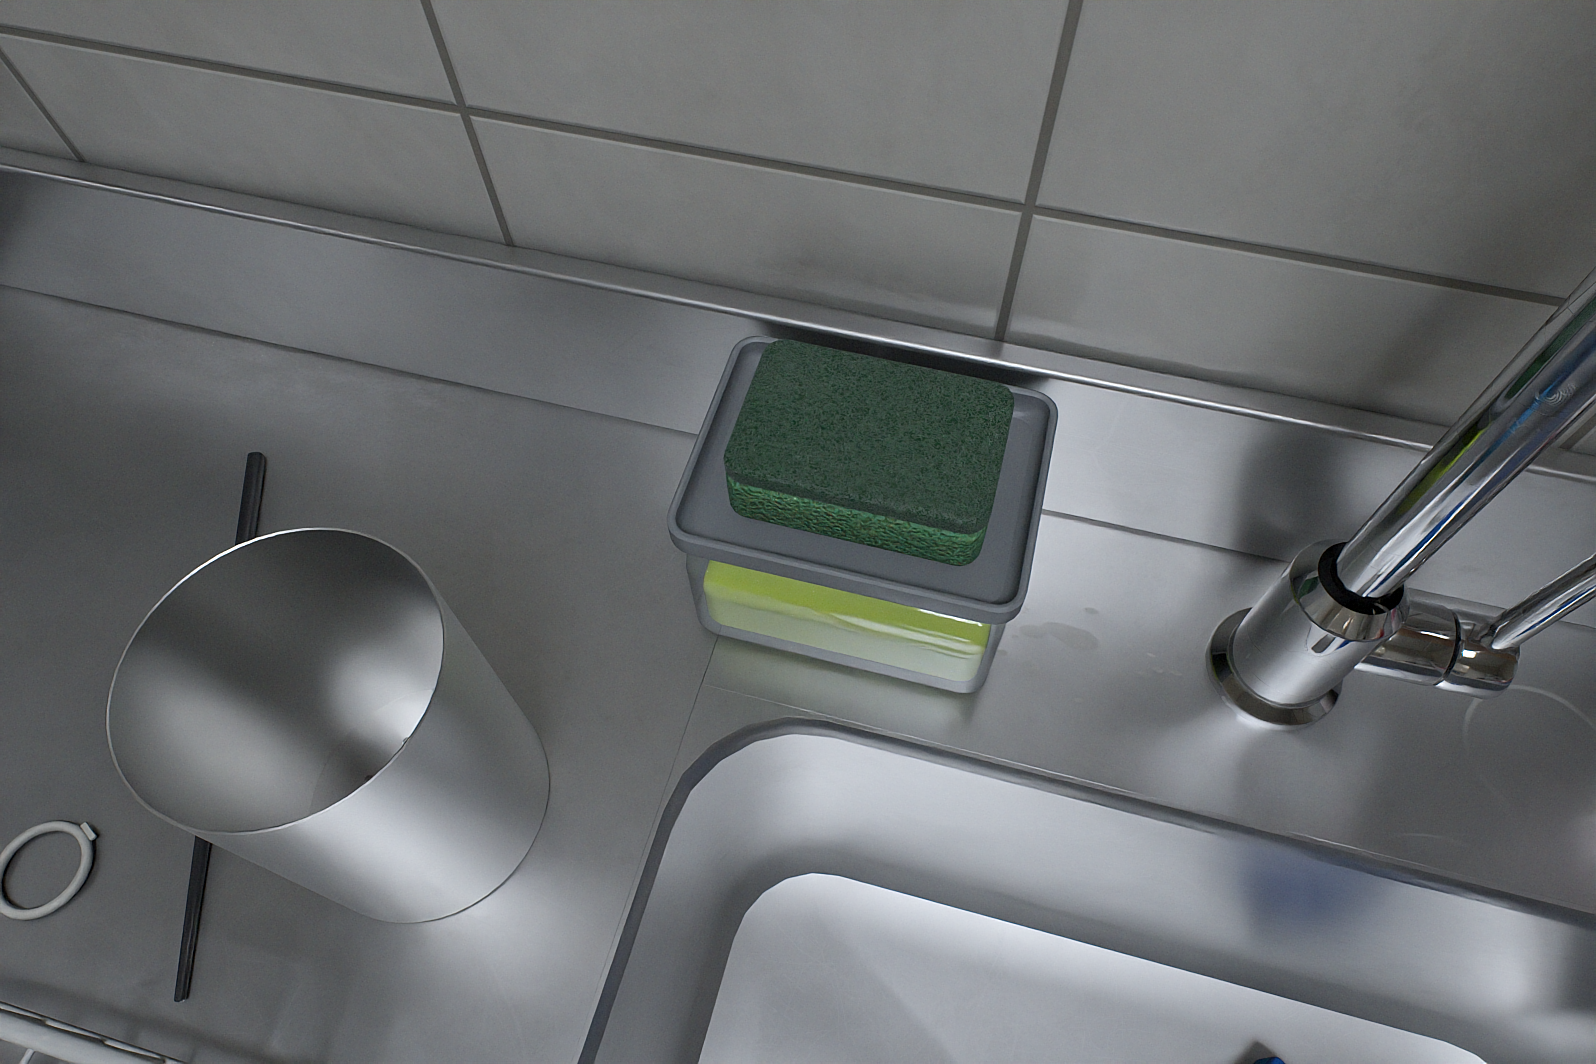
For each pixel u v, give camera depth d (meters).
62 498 0.453
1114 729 0.395
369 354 0.482
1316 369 0.354
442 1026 0.343
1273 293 0.331
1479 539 0.386
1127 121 0.293
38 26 0.376
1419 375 0.344
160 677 0.293
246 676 0.330
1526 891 0.363
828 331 0.384
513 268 0.401
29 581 0.432
